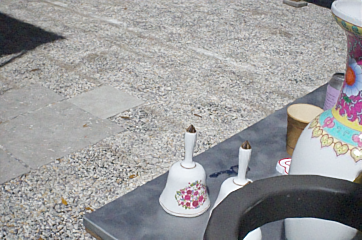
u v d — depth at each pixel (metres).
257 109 3.135
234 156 0.935
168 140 2.723
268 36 4.490
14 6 4.875
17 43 3.906
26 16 4.564
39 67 3.501
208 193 0.826
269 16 5.087
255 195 0.256
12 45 3.857
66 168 2.408
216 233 0.228
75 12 4.748
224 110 3.089
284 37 4.489
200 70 3.632
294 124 0.914
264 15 5.102
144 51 3.909
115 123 2.843
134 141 2.685
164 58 3.796
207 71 3.620
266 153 0.952
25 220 2.030
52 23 4.401
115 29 4.346
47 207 2.138
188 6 5.168
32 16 4.587
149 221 0.751
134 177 2.382
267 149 0.966
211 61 3.818
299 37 4.548
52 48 3.841
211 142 2.734
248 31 4.578
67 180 2.322
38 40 3.998
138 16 4.741
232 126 2.911
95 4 5.049
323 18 5.304
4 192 2.188
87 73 3.449
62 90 3.186
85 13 4.732
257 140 0.994
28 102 2.991
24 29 4.224
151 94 3.215
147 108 3.048
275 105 3.209
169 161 2.535
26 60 3.590
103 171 2.414
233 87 3.417
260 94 3.331
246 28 4.634
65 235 1.976
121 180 2.364
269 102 3.244
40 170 2.378
